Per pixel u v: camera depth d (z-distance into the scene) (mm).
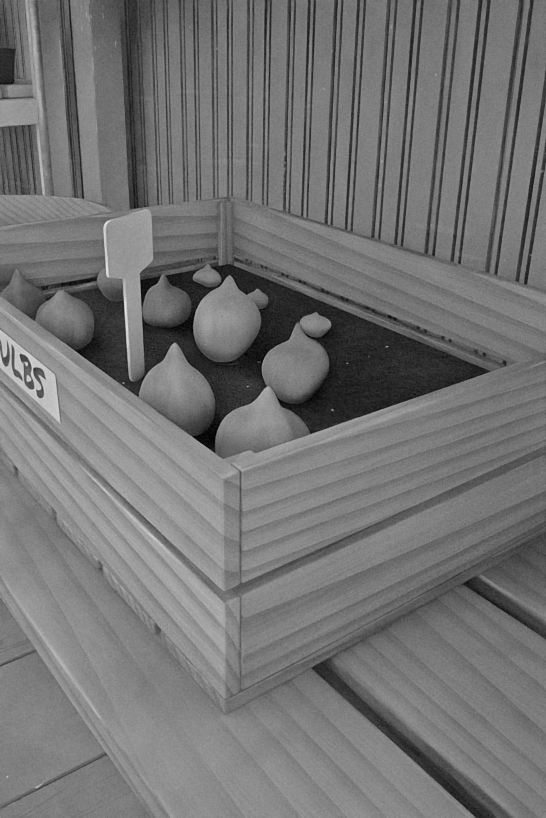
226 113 1072
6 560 472
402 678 393
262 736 358
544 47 674
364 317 686
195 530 343
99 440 408
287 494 338
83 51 1168
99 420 401
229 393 537
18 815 536
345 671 399
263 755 349
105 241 489
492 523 454
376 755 350
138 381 552
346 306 701
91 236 726
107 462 406
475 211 781
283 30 937
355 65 862
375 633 422
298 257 738
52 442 471
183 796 329
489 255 784
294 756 349
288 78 956
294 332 511
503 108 724
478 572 466
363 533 389
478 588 471
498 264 779
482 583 467
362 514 375
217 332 557
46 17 1226
